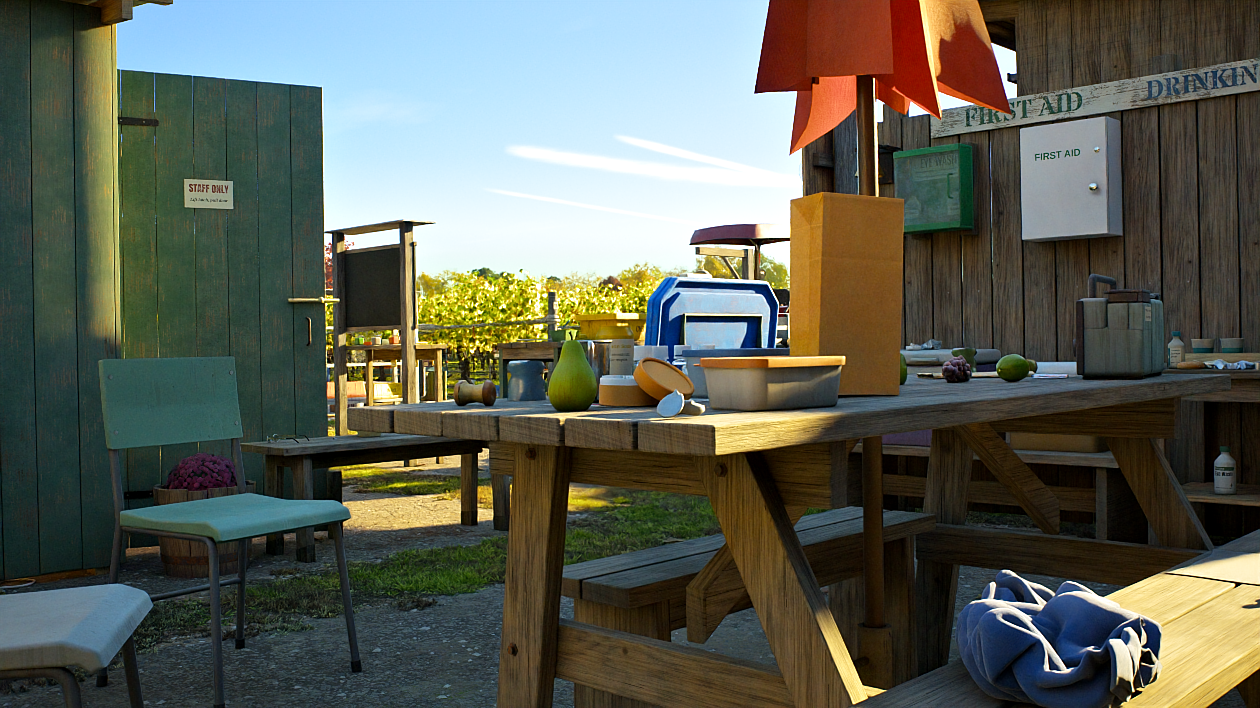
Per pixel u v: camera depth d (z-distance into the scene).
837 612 2.747
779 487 1.537
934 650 2.814
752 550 1.521
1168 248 4.469
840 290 1.827
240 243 4.972
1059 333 4.785
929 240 5.200
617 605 1.955
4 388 4.072
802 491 1.511
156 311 4.801
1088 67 5.749
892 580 2.644
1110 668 1.205
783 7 2.143
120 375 2.907
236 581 3.189
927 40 2.055
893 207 1.865
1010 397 1.791
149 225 4.787
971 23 2.183
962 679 1.381
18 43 4.108
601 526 5.294
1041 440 4.456
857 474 5.047
